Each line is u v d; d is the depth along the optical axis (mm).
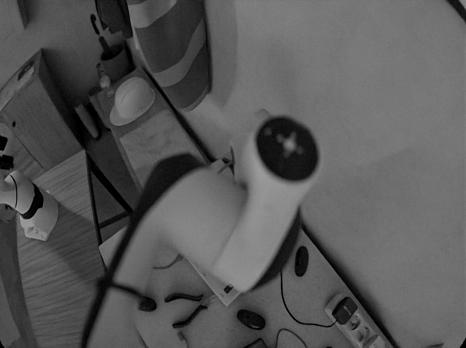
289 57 375
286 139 221
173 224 228
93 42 1437
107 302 163
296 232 244
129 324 167
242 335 475
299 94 404
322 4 260
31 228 571
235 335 475
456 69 136
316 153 220
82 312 527
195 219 226
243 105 601
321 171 458
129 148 1040
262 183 213
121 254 193
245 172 249
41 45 1098
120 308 165
